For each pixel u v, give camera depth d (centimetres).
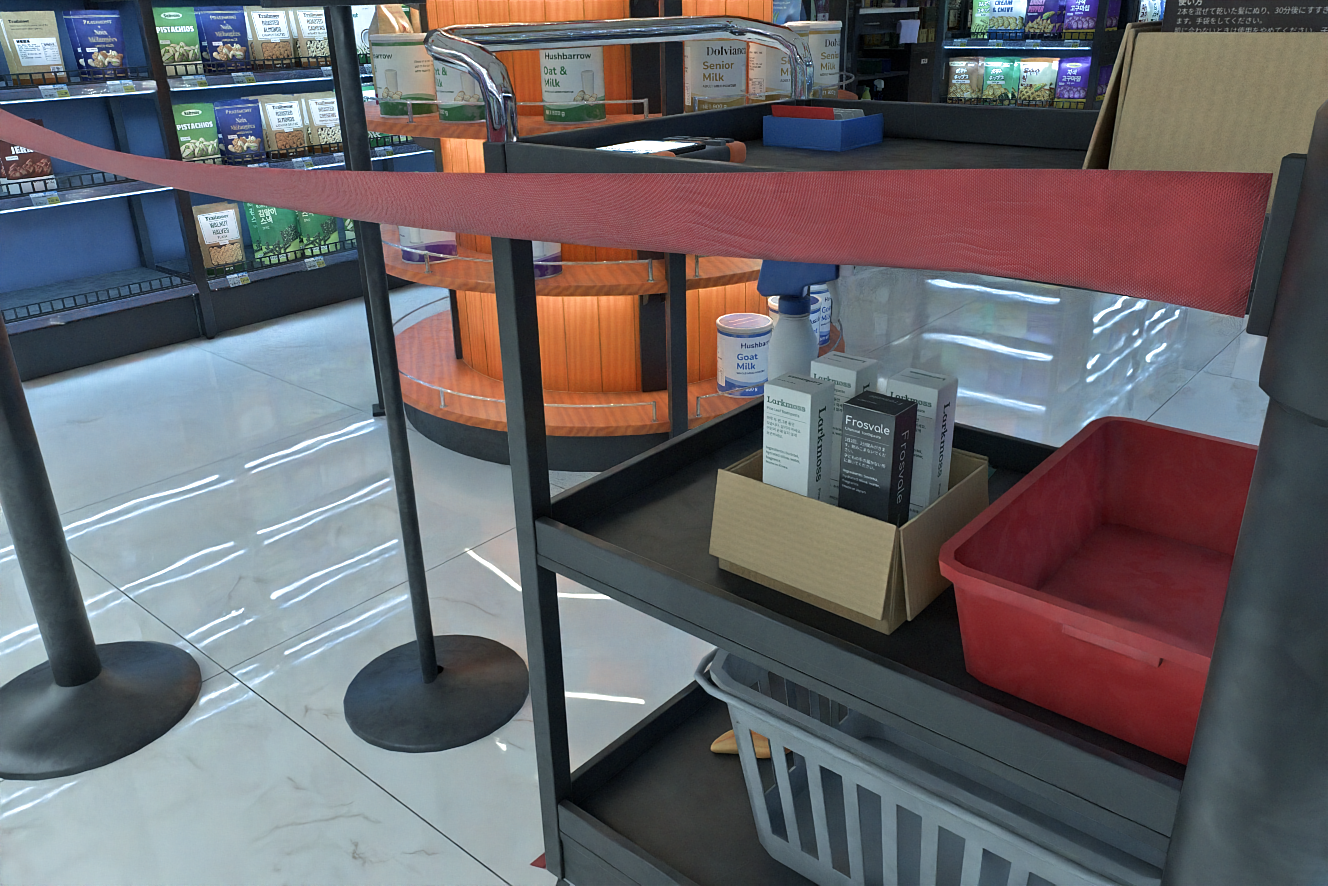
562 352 235.8
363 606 179.3
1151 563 89.0
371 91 357.4
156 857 126.9
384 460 237.3
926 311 340.0
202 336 331.9
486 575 188.1
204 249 325.2
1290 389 31.8
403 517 142.3
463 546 198.5
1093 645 66.2
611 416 224.4
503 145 79.6
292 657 165.6
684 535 96.3
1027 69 484.3
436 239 226.3
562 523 97.2
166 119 301.7
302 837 129.4
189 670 159.5
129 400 278.1
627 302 230.3
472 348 253.2
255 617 176.8
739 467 88.7
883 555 77.6
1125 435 94.0
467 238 239.7
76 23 282.9
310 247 348.1
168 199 344.5
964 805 79.0
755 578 88.0
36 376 295.7
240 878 123.5
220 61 313.1
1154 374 279.2
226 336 331.3
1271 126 49.4
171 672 157.2
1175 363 287.1
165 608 180.1
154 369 302.0
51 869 125.4
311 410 268.1
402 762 141.9
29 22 273.8
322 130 345.2
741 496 85.6
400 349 272.1
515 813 132.4
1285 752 35.0
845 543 79.6
